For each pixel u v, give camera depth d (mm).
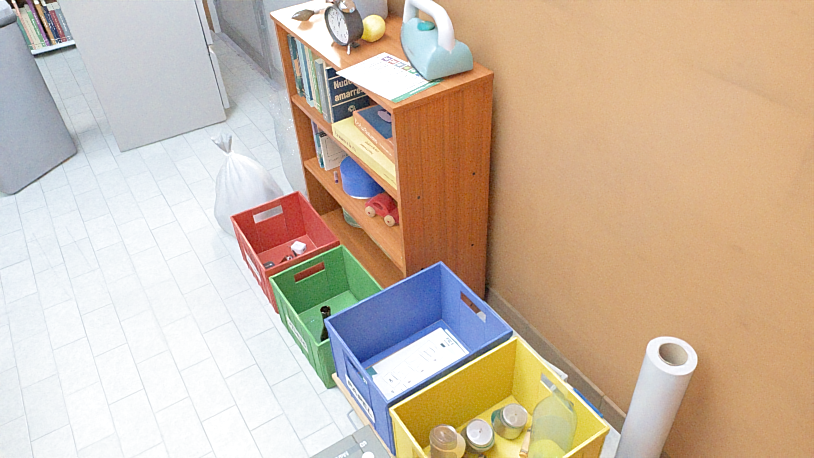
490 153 1636
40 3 3545
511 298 1840
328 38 1610
